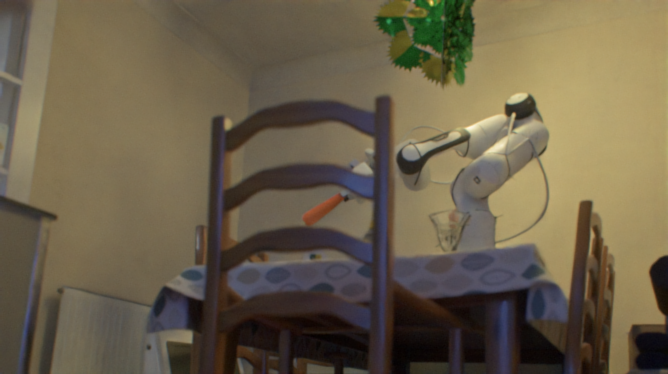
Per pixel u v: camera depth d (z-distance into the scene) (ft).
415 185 7.072
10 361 5.056
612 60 9.888
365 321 3.907
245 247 4.213
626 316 9.134
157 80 10.519
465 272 4.676
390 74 11.487
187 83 11.158
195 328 5.700
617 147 9.616
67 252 8.885
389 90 11.435
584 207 5.664
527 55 10.476
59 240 8.777
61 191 8.829
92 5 9.403
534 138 6.513
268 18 10.857
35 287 5.251
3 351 5.004
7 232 5.059
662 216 9.181
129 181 9.918
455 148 6.924
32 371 8.358
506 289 4.492
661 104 9.469
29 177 7.837
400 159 6.807
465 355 9.502
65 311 8.538
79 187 9.094
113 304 9.220
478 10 10.401
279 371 5.469
